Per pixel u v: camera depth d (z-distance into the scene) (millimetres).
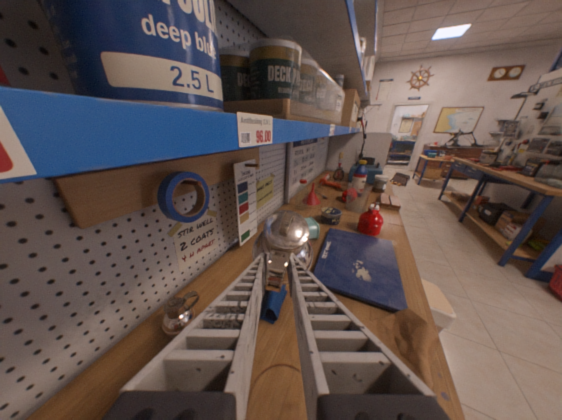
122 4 141
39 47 226
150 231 399
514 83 4855
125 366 340
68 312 303
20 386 271
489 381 1060
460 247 2281
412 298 491
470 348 1219
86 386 313
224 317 70
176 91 176
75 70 161
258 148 682
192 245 515
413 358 337
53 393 312
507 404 972
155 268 428
